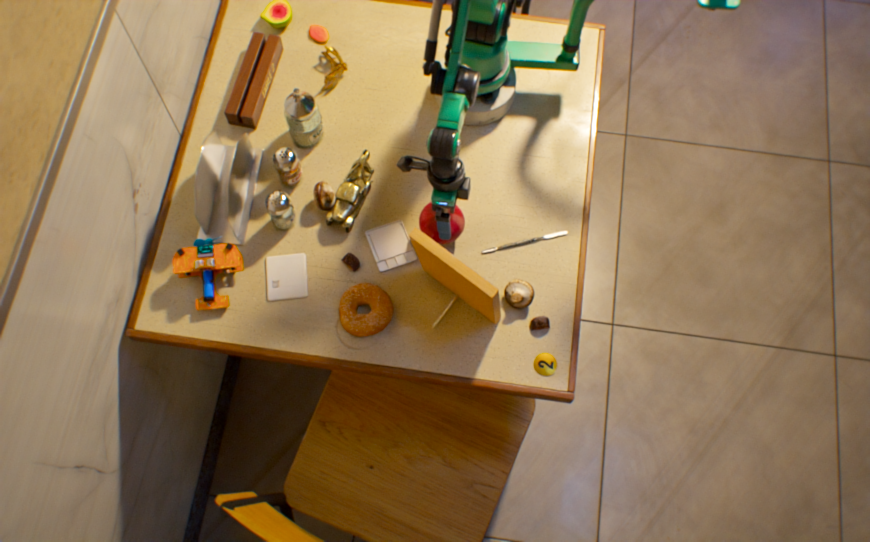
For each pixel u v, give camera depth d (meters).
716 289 2.187
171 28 1.401
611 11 2.512
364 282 1.387
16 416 1.075
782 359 2.119
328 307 1.371
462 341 1.351
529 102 1.516
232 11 1.587
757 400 2.080
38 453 1.146
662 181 2.303
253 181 1.450
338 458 1.577
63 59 1.069
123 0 1.213
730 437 2.046
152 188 1.414
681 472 2.014
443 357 1.341
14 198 1.000
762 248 2.231
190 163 1.467
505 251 1.409
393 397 1.620
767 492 1.998
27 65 0.989
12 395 1.058
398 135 1.490
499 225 1.426
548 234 1.421
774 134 2.359
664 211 2.269
